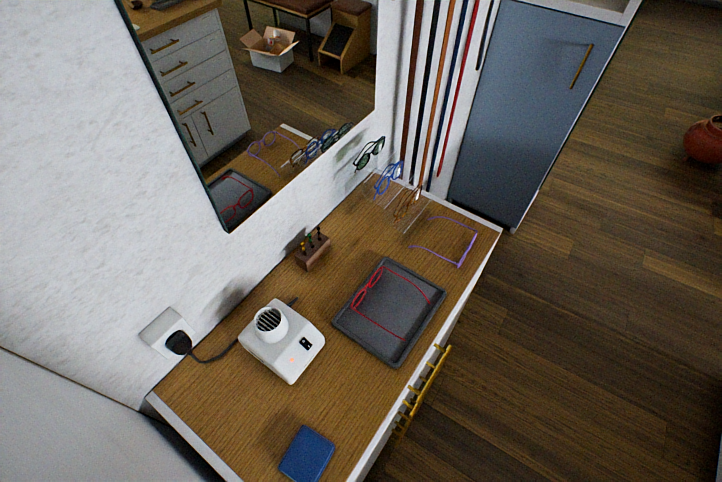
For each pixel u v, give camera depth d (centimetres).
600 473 147.4
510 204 203.4
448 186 220.2
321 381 79.7
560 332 182.7
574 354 176.1
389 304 89.5
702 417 159.3
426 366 120.3
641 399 163.8
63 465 34.3
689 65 331.7
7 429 32.2
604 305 191.3
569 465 149.1
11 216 42.7
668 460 149.9
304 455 69.9
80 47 40.5
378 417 75.3
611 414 160.3
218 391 78.6
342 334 86.0
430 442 154.4
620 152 262.3
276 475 69.5
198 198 64.7
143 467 50.6
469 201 220.1
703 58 338.7
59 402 47.3
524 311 189.6
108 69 43.8
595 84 143.3
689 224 222.8
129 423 64.4
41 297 50.1
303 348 78.1
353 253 99.7
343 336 85.7
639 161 256.5
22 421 35.5
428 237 102.7
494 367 172.7
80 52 40.7
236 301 90.2
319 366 81.6
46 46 38.1
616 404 162.7
